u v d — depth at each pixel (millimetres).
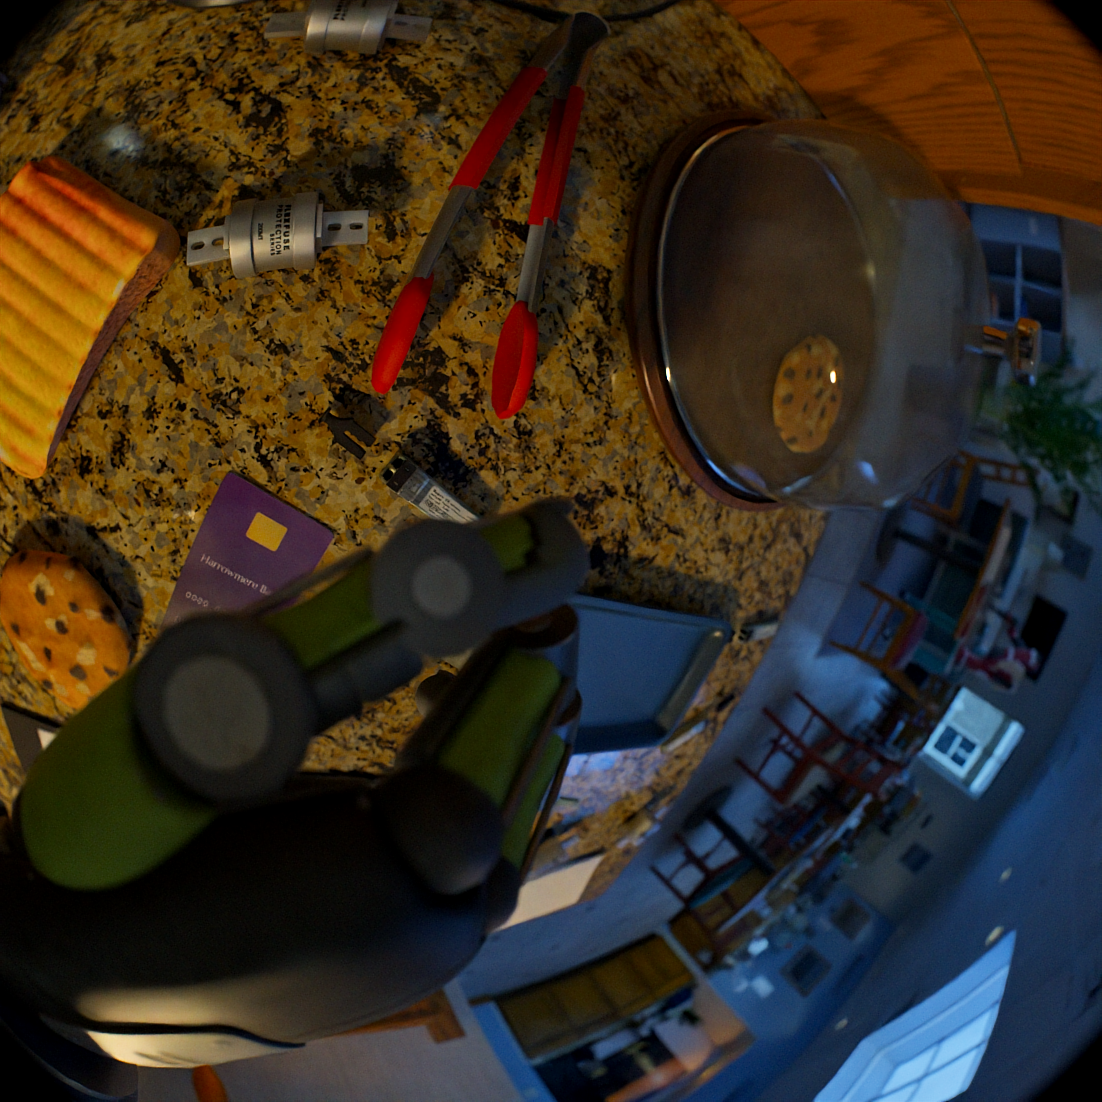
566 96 133
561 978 3402
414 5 89
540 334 188
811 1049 2131
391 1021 591
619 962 3676
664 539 273
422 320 163
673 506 266
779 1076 1922
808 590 2027
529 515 67
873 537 2269
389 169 129
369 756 232
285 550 170
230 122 87
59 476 106
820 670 2612
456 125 130
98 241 71
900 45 87
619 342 207
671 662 324
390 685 52
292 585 53
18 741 107
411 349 165
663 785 420
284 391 148
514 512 71
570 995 3139
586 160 160
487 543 59
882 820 4817
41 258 58
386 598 52
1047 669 3522
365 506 182
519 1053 2295
